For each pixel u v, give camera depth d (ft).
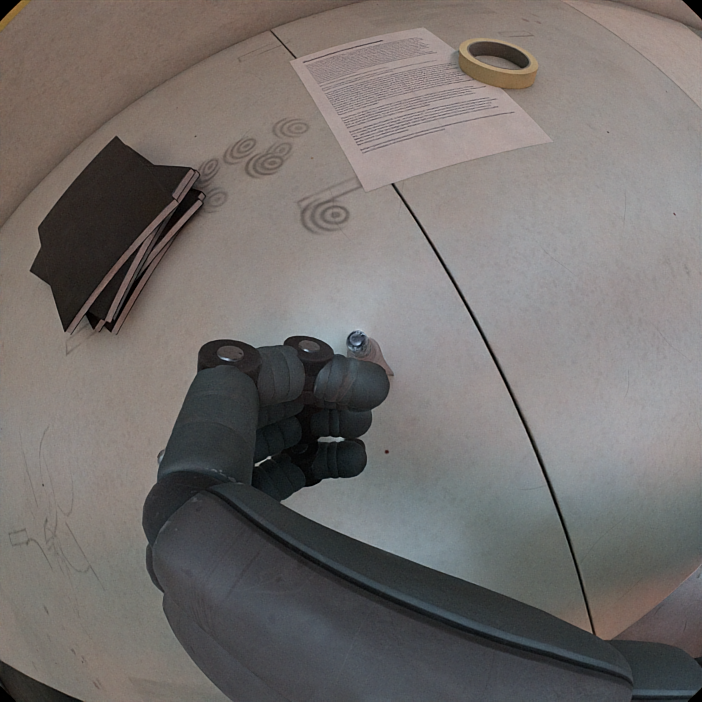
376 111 1.023
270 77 1.185
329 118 1.046
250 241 0.969
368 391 0.270
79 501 0.883
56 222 1.019
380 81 1.066
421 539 0.720
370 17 1.239
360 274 0.887
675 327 0.706
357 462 0.388
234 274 0.951
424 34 1.132
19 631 0.793
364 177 0.957
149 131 1.253
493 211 0.870
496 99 0.969
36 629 0.787
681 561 0.545
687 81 0.886
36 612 0.808
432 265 0.862
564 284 0.794
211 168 1.083
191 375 0.903
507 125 0.933
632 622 0.535
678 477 0.616
